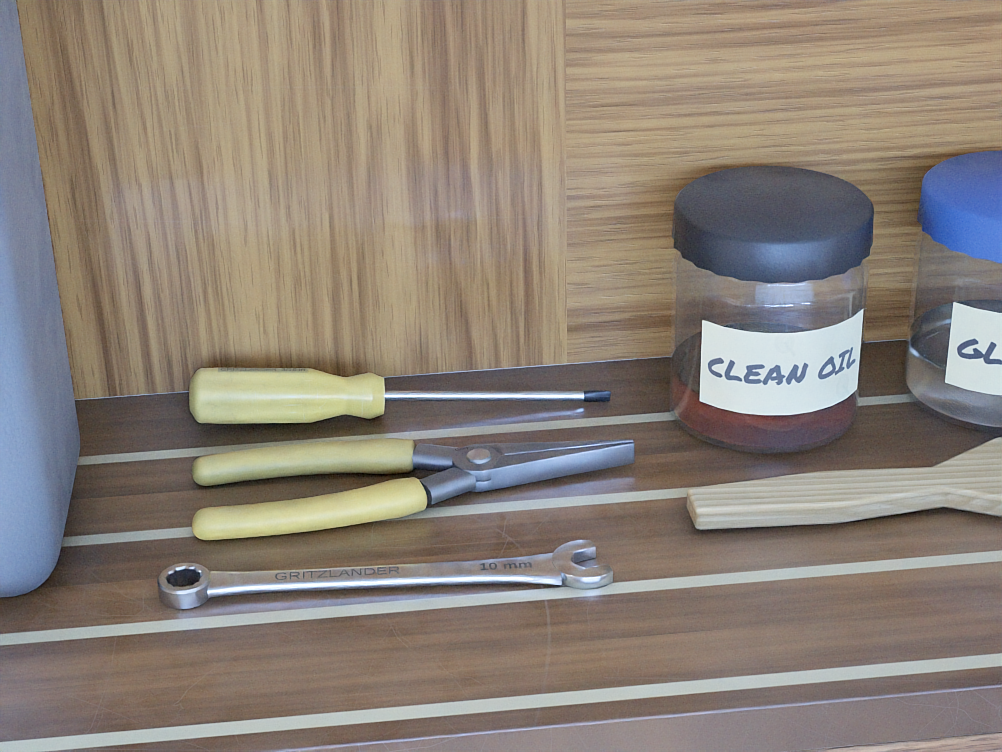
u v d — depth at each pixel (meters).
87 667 0.592
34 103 0.689
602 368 0.761
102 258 0.721
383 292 0.741
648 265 0.749
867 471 0.665
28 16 0.673
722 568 0.633
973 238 0.675
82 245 0.717
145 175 0.707
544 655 0.592
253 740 0.558
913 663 0.584
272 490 0.683
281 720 0.566
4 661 0.595
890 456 0.695
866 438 0.707
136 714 0.570
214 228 0.720
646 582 0.626
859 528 0.652
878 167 0.740
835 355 0.682
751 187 0.699
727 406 0.690
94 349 0.739
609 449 0.684
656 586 0.624
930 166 0.742
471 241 0.735
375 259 0.734
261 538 0.655
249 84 0.695
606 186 0.731
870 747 0.580
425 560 0.641
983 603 0.611
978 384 0.698
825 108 0.725
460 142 0.715
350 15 0.687
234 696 0.577
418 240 0.732
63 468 0.645
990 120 0.736
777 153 0.732
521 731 0.561
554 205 0.732
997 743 0.584
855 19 0.710
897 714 0.574
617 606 0.614
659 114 0.719
